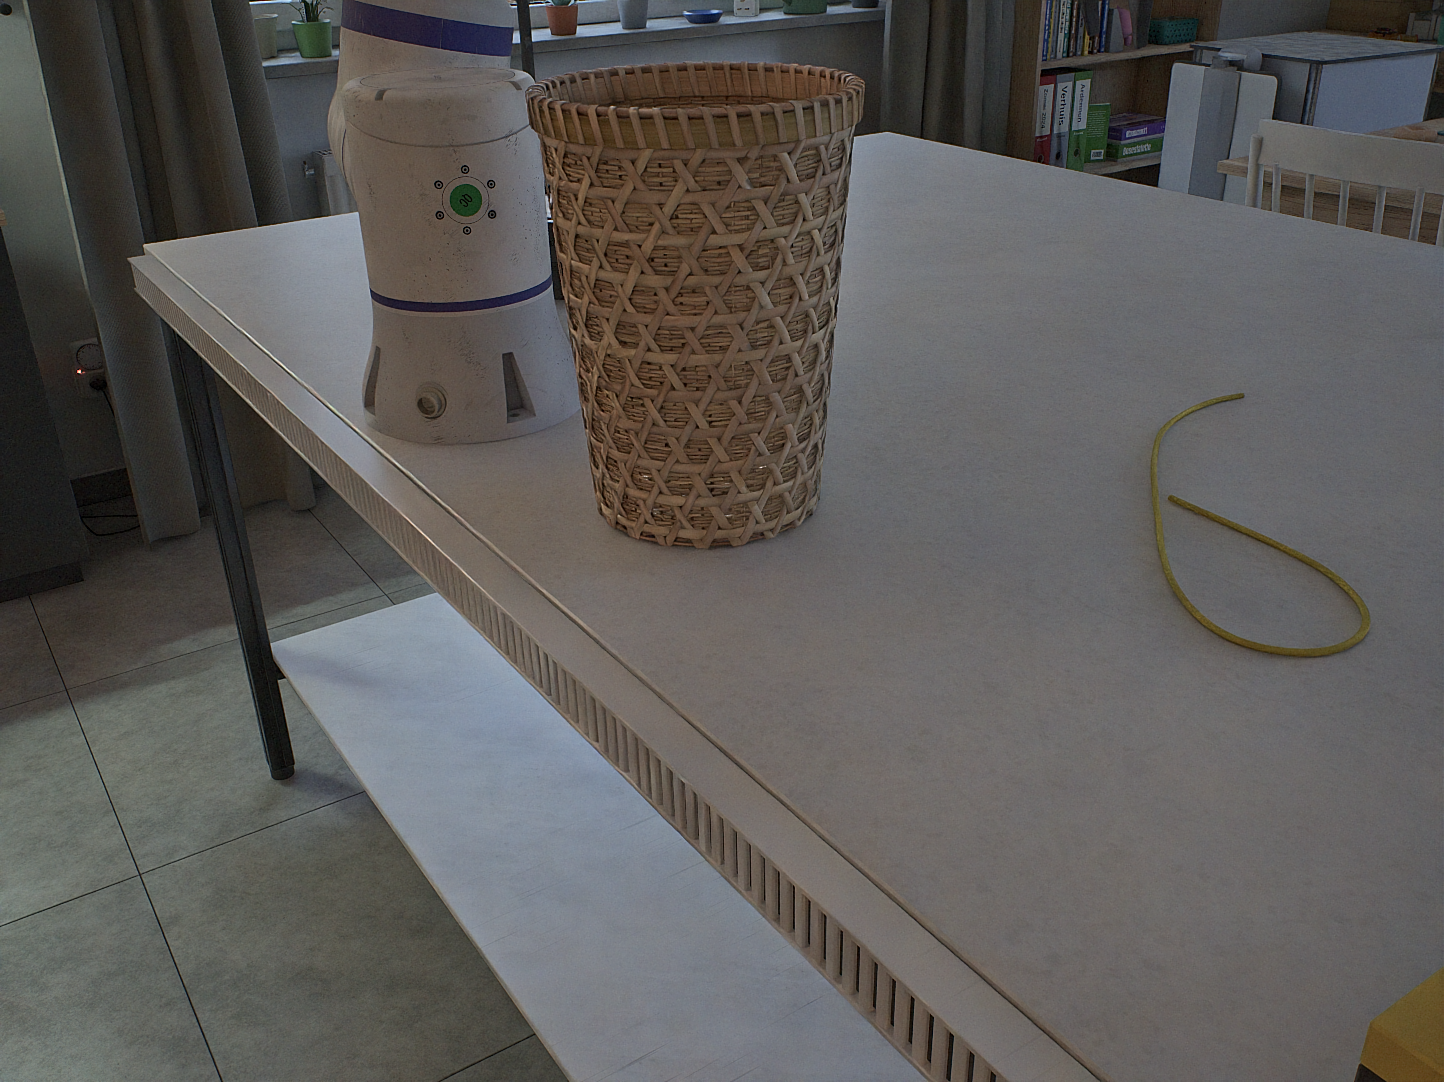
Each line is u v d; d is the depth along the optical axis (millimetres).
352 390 1252
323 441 1149
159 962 1792
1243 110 3223
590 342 899
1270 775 698
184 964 1787
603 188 825
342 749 1828
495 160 1058
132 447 2792
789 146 813
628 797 1719
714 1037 1363
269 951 1806
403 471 1083
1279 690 768
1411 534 941
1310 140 2321
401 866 1955
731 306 853
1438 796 679
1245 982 570
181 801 2105
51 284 2907
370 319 1453
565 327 1412
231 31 2659
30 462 2578
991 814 674
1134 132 4237
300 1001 1724
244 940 1825
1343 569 897
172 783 2147
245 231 1831
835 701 768
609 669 810
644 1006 1402
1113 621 842
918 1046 584
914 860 644
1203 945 589
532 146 1091
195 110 2698
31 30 2418
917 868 639
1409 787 686
